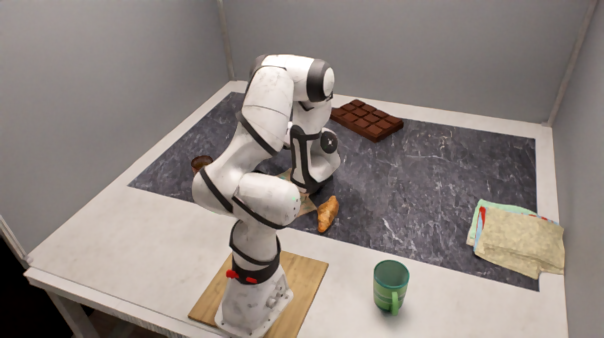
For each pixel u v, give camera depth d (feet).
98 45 4.656
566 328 3.459
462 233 4.315
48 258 4.298
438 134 5.739
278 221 2.981
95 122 4.824
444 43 5.683
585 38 4.934
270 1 6.252
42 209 4.411
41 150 4.268
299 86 3.363
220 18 6.657
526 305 3.641
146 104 5.532
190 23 6.035
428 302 3.706
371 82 6.413
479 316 3.578
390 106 6.390
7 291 5.751
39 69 4.081
